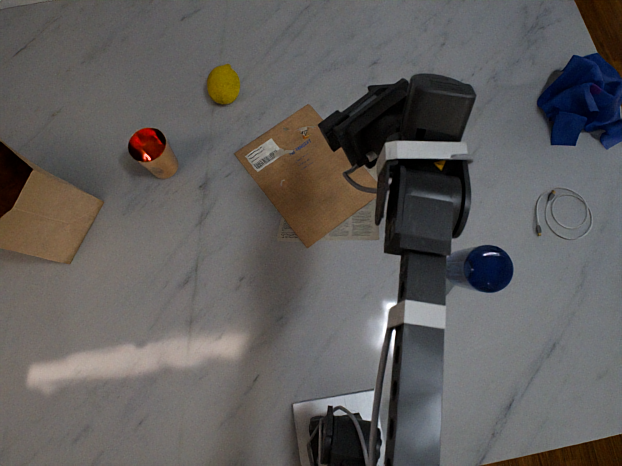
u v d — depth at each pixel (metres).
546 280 0.844
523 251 0.861
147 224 0.874
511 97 0.965
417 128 0.375
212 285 0.839
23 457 0.746
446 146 0.367
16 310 0.822
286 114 0.949
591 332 0.815
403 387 0.292
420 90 0.355
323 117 0.947
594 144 0.932
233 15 1.028
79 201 0.799
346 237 0.867
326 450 0.572
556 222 0.879
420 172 0.360
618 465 1.505
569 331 0.815
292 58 0.992
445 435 0.762
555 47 1.007
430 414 0.285
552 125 0.945
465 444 0.758
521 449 0.755
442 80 0.373
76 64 0.987
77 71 0.981
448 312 0.826
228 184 0.900
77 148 0.924
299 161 0.912
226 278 0.843
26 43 1.005
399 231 0.331
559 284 0.842
